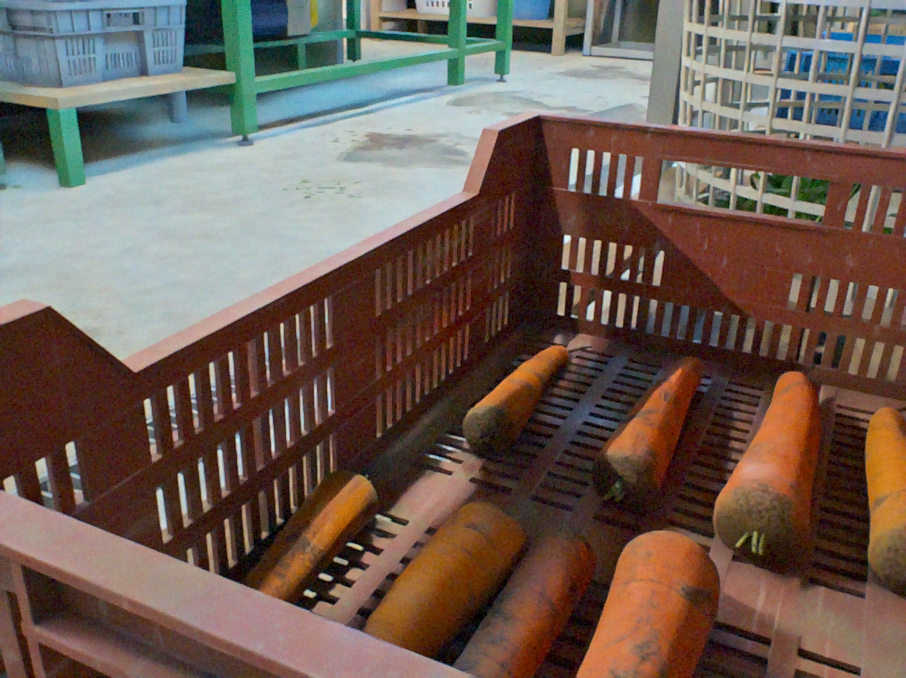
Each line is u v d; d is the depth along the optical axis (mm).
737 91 1311
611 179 581
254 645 130
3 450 247
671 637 310
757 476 401
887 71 1354
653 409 468
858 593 382
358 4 3713
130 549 150
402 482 448
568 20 4758
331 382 411
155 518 314
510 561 358
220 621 134
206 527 343
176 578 143
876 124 1393
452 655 338
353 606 362
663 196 1071
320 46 3722
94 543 151
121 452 291
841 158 514
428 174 1990
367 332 430
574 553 361
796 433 444
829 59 1391
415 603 320
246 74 2145
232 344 333
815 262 542
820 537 438
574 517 424
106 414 281
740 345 583
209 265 1373
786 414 463
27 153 2067
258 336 348
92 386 273
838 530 421
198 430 327
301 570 355
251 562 378
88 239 1477
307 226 1584
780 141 524
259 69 3411
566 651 342
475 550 348
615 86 3493
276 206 1702
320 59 3735
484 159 524
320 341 392
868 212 676
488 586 346
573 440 493
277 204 1716
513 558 360
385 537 410
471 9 4811
